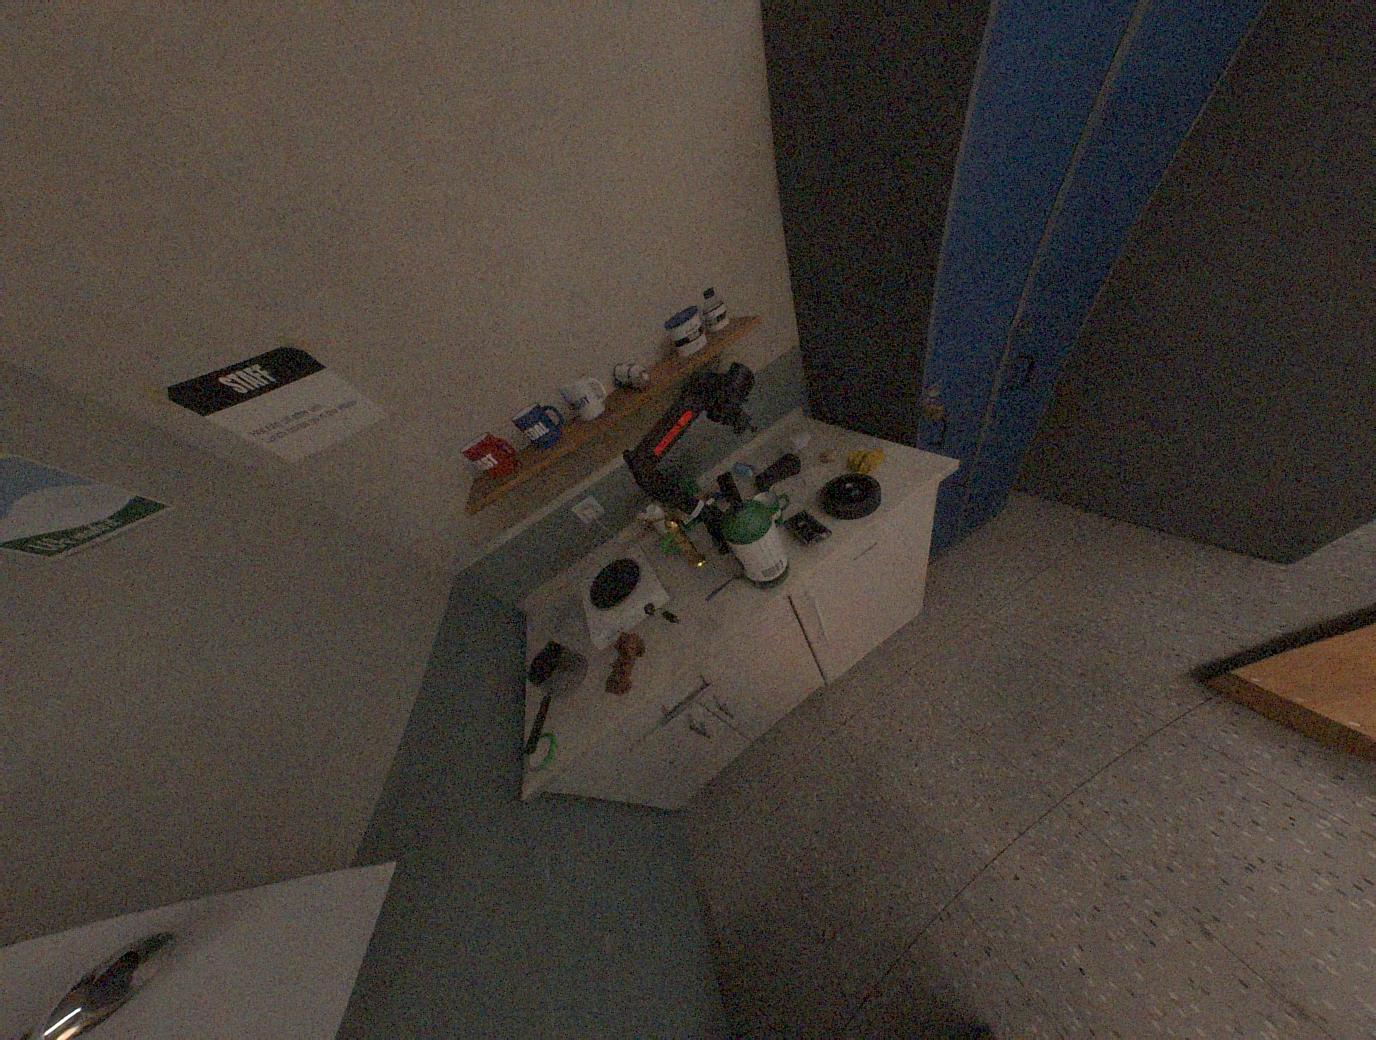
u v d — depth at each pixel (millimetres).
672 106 734
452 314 725
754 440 1238
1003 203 687
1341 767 955
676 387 1015
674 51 706
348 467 779
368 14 572
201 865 425
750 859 1155
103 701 443
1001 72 569
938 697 1229
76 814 400
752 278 960
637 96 706
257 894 341
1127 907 903
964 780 1084
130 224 578
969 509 1391
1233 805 949
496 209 686
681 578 957
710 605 847
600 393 925
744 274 945
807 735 1303
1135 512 1356
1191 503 1239
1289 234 899
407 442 797
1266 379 1010
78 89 536
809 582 859
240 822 454
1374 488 1023
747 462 1229
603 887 808
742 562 750
